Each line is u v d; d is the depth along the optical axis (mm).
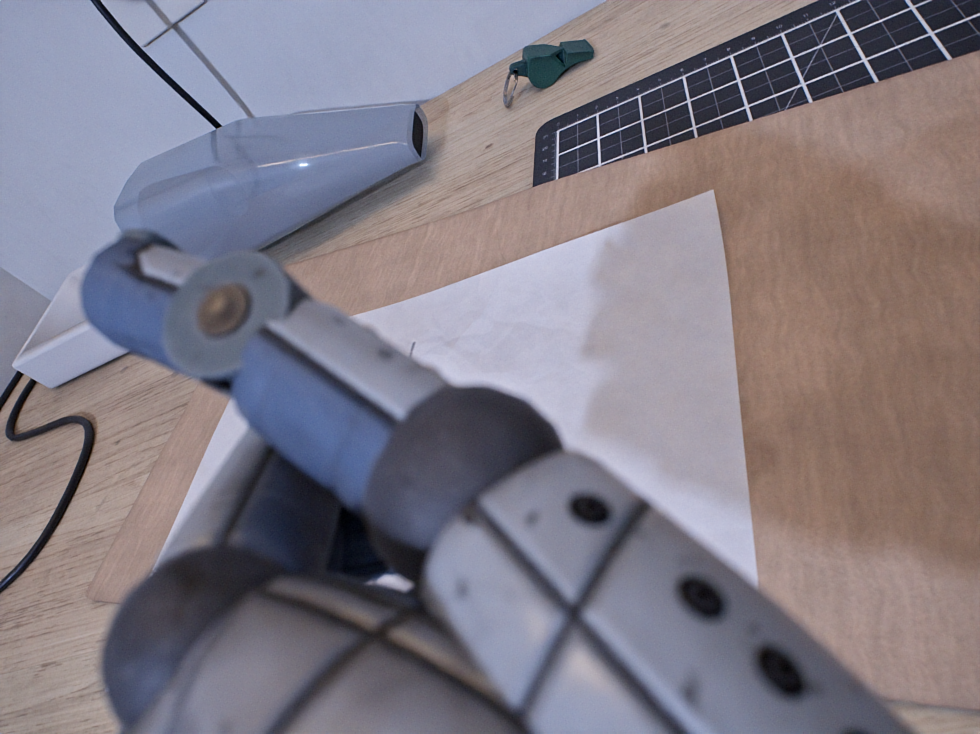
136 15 475
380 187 474
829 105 280
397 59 505
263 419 69
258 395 69
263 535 63
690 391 229
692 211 270
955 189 225
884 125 258
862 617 167
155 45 496
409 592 55
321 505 76
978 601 157
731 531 194
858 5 316
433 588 53
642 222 283
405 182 458
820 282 230
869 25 304
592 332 270
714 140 305
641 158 325
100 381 523
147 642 51
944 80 256
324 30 488
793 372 214
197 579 55
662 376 239
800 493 191
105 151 564
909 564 168
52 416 530
